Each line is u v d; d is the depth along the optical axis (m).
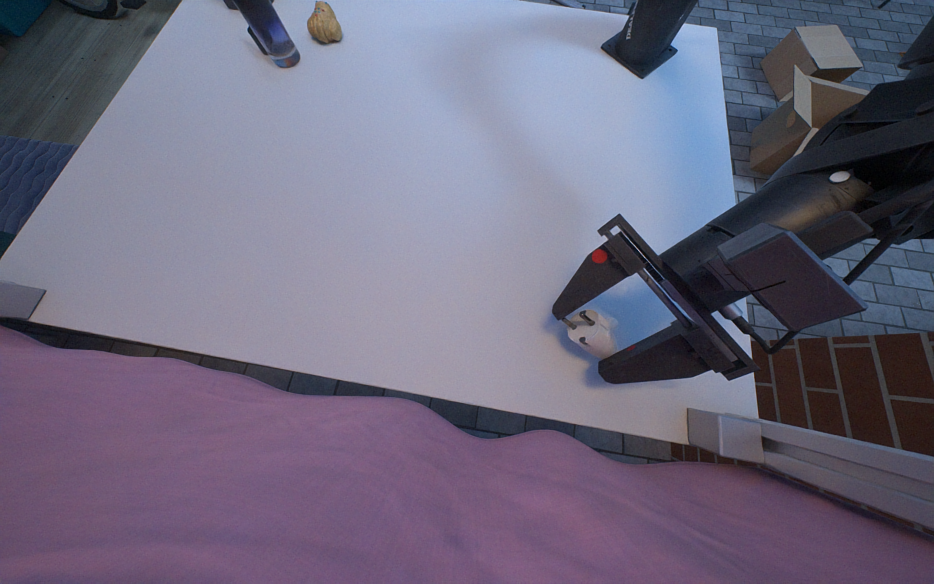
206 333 0.280
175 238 0.308
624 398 0.269
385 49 0.395
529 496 0.148
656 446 1.011
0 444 0.106
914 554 0.137
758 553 0.137
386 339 0.281
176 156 0.338
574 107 0.371
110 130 0.348
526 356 0.279
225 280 0.296
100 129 0.348
